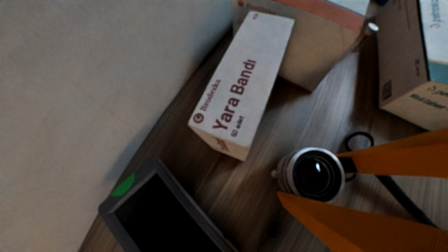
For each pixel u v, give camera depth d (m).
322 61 0.124
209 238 0.118
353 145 0.145
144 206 0.126
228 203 0.142
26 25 0.050
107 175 0.147
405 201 0.105
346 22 0.089
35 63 0.058
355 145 0.144
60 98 0.078
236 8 0.130
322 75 0.137
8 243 0.079
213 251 0.115
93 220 0.150
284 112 0.166
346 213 0.053
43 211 0.090
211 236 0.116
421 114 0.122
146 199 0.127
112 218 0.121
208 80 0.193
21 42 0.051
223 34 0.218
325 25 0.096
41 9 0.052
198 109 0.084
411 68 0.113
